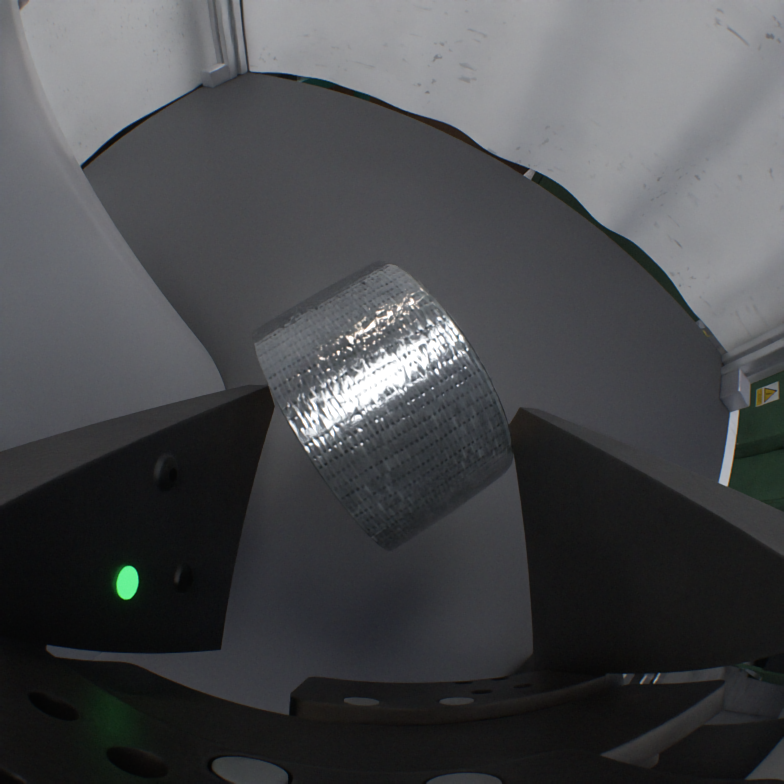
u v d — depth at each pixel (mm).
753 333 273
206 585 54
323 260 271
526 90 252
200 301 247
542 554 69
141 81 264
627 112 212
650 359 293
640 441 264
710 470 269
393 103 362
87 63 157
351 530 215
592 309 298
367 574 208
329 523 215
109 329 79
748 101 94
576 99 239
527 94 256
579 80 215
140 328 102
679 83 138
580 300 298
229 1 221
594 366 278
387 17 237
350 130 334
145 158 294
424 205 305
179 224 267
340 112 347
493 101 289
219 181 288
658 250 329
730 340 312
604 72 190
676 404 284
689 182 226
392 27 250
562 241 320
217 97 347
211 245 264
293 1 240
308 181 298
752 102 91
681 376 296
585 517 55
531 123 291
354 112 350
